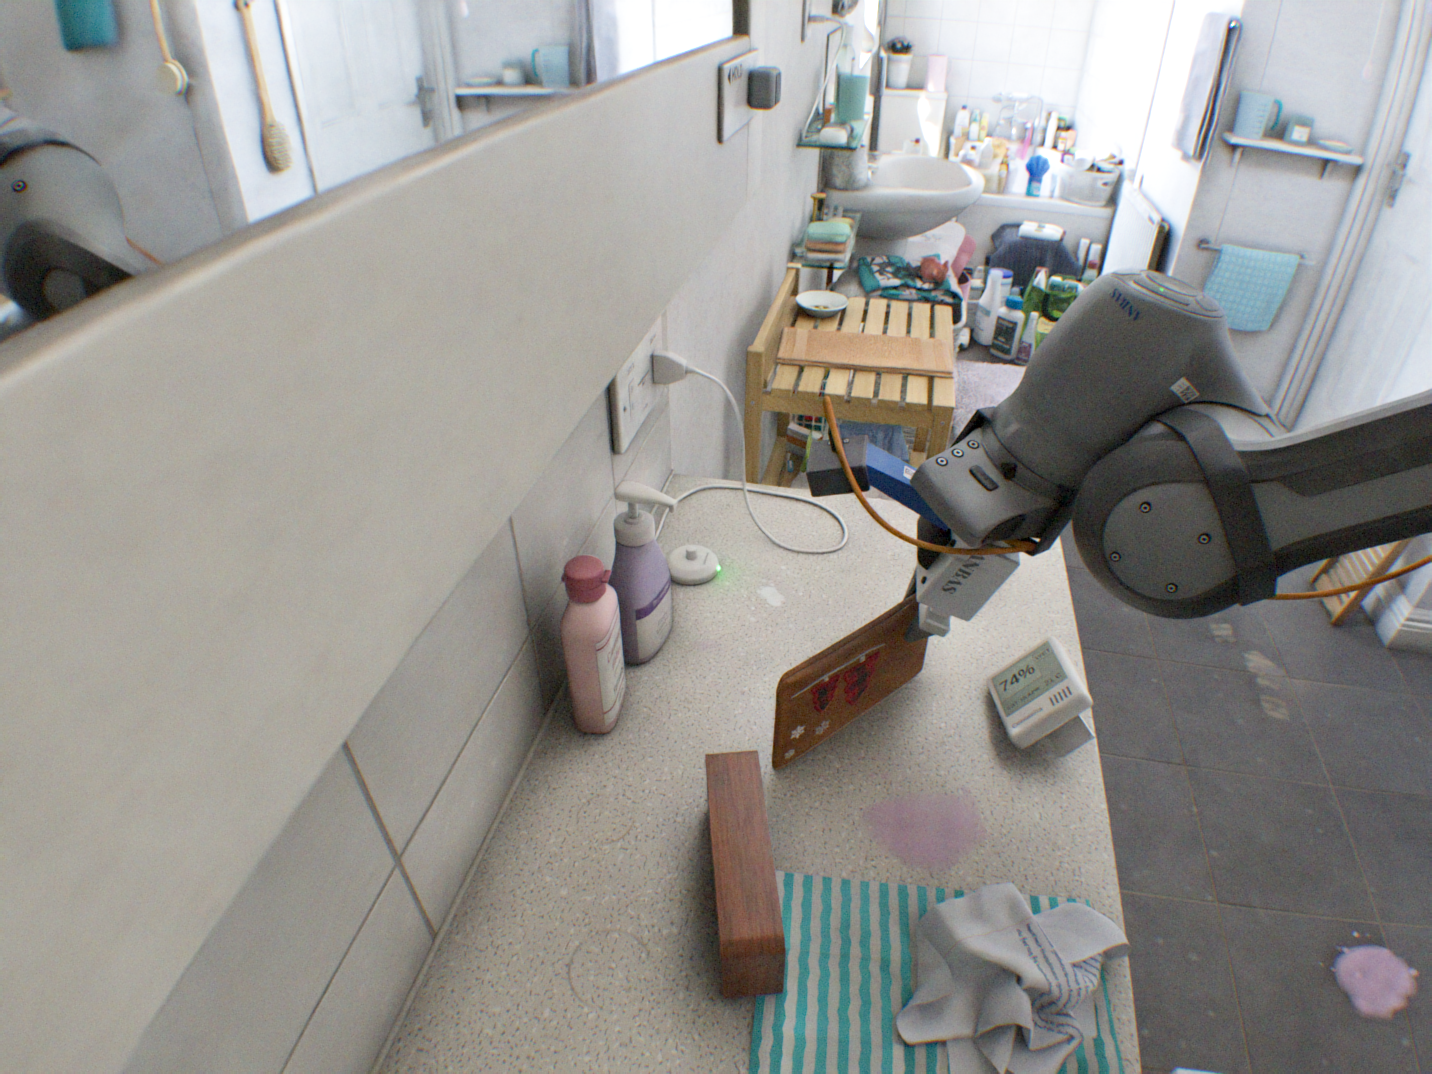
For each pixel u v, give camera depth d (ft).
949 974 1.603
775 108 4.638
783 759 2.092
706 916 1.794
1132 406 1.519
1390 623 6.401
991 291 10.892
